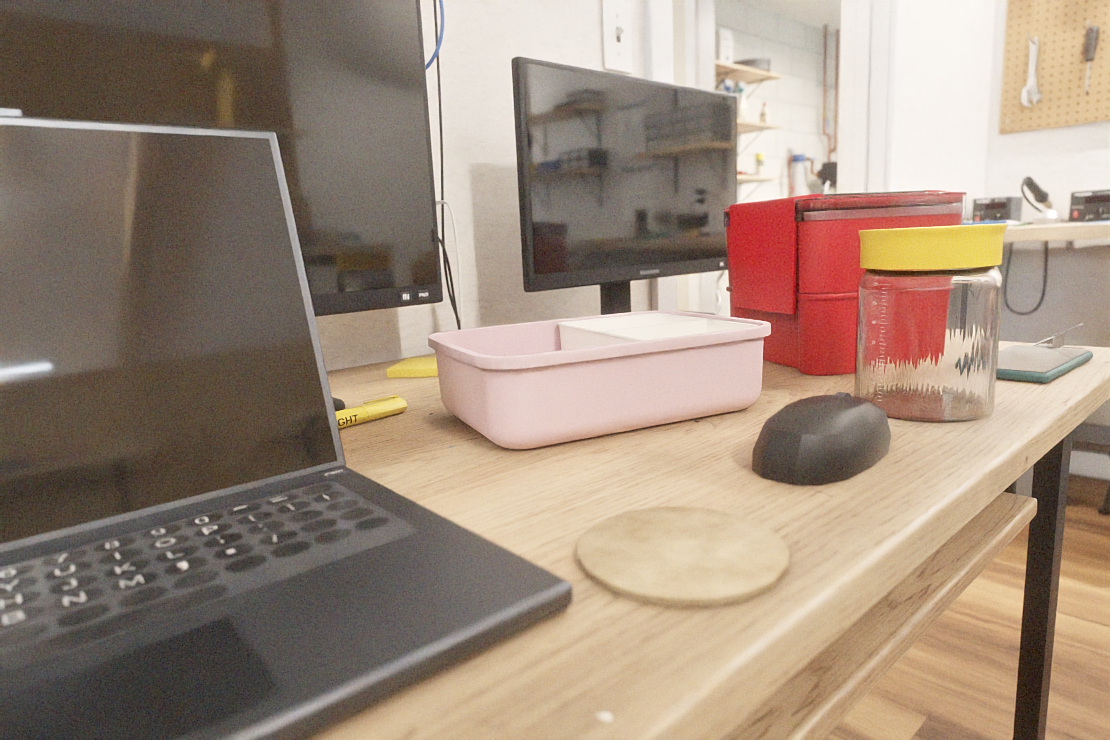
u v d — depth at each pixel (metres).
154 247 0.385
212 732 0.194
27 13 0.506
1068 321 2.331
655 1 1.192
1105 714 1.235
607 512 0.369
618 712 0.213
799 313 0.687
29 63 0.510
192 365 0.388
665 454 0.462
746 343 0.537
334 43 0.661
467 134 0.981
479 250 1.015
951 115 2.182
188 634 0.245
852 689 0.378
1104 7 2.121
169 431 0.376
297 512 0.356
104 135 0.379
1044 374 0.601
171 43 0.570
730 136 1.104
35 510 0.336
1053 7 2.213
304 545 0.315
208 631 0.247
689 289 3.453
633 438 0.502
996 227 0.477
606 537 0.327
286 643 0.237
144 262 0.381
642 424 0.514
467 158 0.985
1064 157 2.270
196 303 0.394
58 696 0.214
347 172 0.683
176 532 0.338
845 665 0.394
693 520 0.341
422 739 0.206
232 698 0.208
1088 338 2.298
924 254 0.483
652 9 1.189
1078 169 2.248
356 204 0.692
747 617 0.262
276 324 0.420
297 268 0.433
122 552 0.318
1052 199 2.311
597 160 0.911
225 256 0.408
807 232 0.660
